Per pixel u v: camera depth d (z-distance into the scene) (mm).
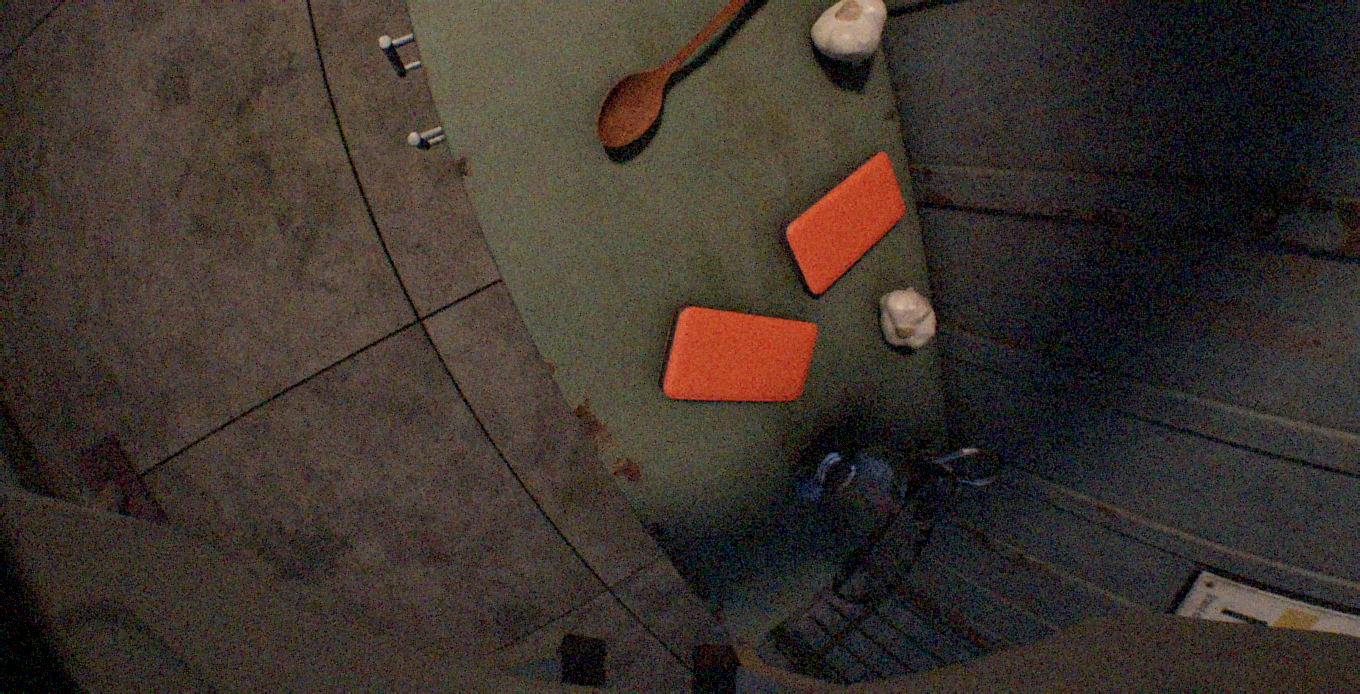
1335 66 161
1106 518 437
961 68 413
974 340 525
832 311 458
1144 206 316
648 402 357
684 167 355
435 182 1056
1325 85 172
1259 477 271
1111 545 447
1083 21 306
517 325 1215
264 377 790
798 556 478
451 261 1098
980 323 517
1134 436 389
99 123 408
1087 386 416
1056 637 63
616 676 1459
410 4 232
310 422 868
